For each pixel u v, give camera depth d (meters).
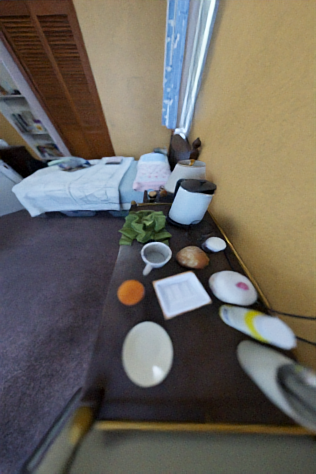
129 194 1.193
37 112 1.818
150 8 1.220
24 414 0.536
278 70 0.295
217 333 0.246
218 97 0.566
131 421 0.165
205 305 0.284
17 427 0.514
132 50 1.436
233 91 0.460
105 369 0.212
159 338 0.238
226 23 0.506
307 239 0.238
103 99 1.812
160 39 1.371
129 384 0.200
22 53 1.479
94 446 0.171
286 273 0.276
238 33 0.434
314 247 0.228
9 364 0.647
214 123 0.602
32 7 1.229
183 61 0.624
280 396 0.149
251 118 0.375
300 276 0.249
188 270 0.350
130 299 0.219
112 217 1.625
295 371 0.139
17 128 2.010
